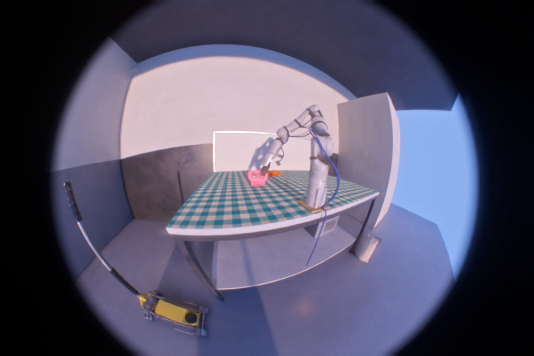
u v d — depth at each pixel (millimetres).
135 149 930
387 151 1009
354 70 998
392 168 1035
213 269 665
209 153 1445
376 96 848
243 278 631
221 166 1486
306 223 452
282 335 249
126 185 963
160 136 1090
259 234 394
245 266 752
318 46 762
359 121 1433
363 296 358
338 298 461
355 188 840
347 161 1951
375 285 390
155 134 1042
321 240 1041
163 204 1360
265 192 704
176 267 705
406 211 1405
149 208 1260
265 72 1273
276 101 1502
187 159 1356
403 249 543
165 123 1063
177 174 1353
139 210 1170
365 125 1328
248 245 1011
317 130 502
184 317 229
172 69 723
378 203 1250
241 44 896
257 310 476
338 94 1786
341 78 1482
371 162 1376
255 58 1116
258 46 985
